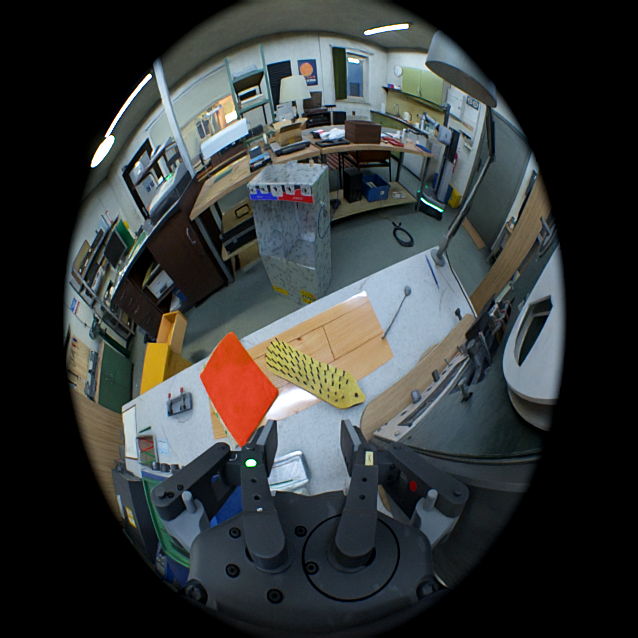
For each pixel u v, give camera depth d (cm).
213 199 87.5
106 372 60.1
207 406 34.3
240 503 20.1
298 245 108.3
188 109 106.3
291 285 120.9
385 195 164.7
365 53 113.2
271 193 74.5
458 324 32.0
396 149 103.6
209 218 131.4
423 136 160.3
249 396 34.0
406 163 237.5
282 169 75.9
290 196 72.3
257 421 31.7
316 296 117.0
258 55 92.9
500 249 105.5
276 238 113.7
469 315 32.3
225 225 126.8
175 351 87.3
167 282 114.8
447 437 7.6
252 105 100.9
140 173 44.8
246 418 32.1
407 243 153.5
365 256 151.9
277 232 114.5
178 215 79.0
